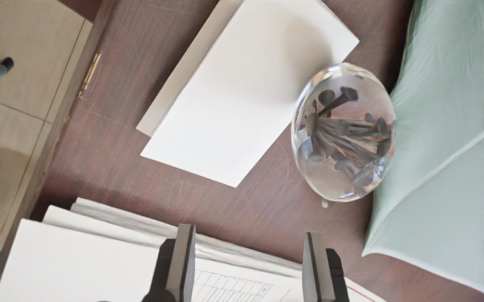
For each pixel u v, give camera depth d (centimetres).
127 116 34.7
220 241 45.9
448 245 56.9
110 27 30.3
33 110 124.8
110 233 39.7
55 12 110.3
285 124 38.3
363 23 34.5
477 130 44.5
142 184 39.2
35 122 127.2
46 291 41.8
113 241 39.7
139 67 32.5
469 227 55.4
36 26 111.3
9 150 130.8
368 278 57.4
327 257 19.0
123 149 36.5
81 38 115.7
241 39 30.7
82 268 41.0
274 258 49.6
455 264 60.2
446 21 35.3
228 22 31.8
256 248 48.4
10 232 42.9
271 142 39.2
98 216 39.0
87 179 37.5
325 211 47.3
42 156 38.2
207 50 32.8
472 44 37.8
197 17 31.2
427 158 45.2
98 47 31.0
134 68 32.4
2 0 105.9
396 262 56.6
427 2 32.3
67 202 38.5
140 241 41.2
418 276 60.1
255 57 32.4
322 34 33.2
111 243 39.8
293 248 49.9
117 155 36.7
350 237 51.1
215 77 32.1
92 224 38.5
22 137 129.1
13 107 122.9
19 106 123.1
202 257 44.6
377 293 60.3
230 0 30.9
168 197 40.9
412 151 43.0
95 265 41.2
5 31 110.3
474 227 55.7
